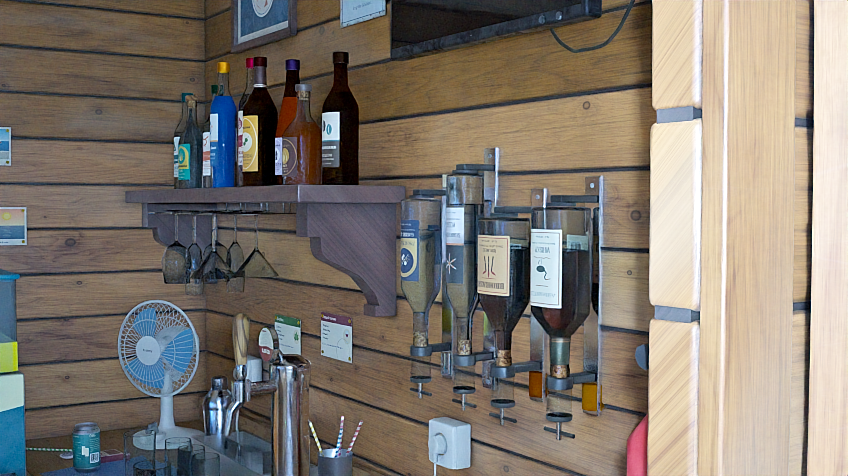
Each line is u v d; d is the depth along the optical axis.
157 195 2.616
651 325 0.641
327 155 2.080
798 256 0.664
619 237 1.550
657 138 0.634
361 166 2.215
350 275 2.077
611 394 1.569
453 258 1.759
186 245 2.875
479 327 1.858
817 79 0.533
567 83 1.644
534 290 1.550
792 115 0.624
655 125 0.637
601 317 1.583
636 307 1.522
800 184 0.663
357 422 2.249
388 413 2.145
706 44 0.599
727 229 0.592
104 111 2.834
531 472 1.738
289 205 2.469
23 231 2.717
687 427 0.617
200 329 3.017
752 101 0.601
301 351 2.479
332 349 2.337
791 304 0.629
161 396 2.692
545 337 1.696
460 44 1.745
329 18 2.336
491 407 1.832
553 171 1.688
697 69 0.607
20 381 2.280
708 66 0.598
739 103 0.594
